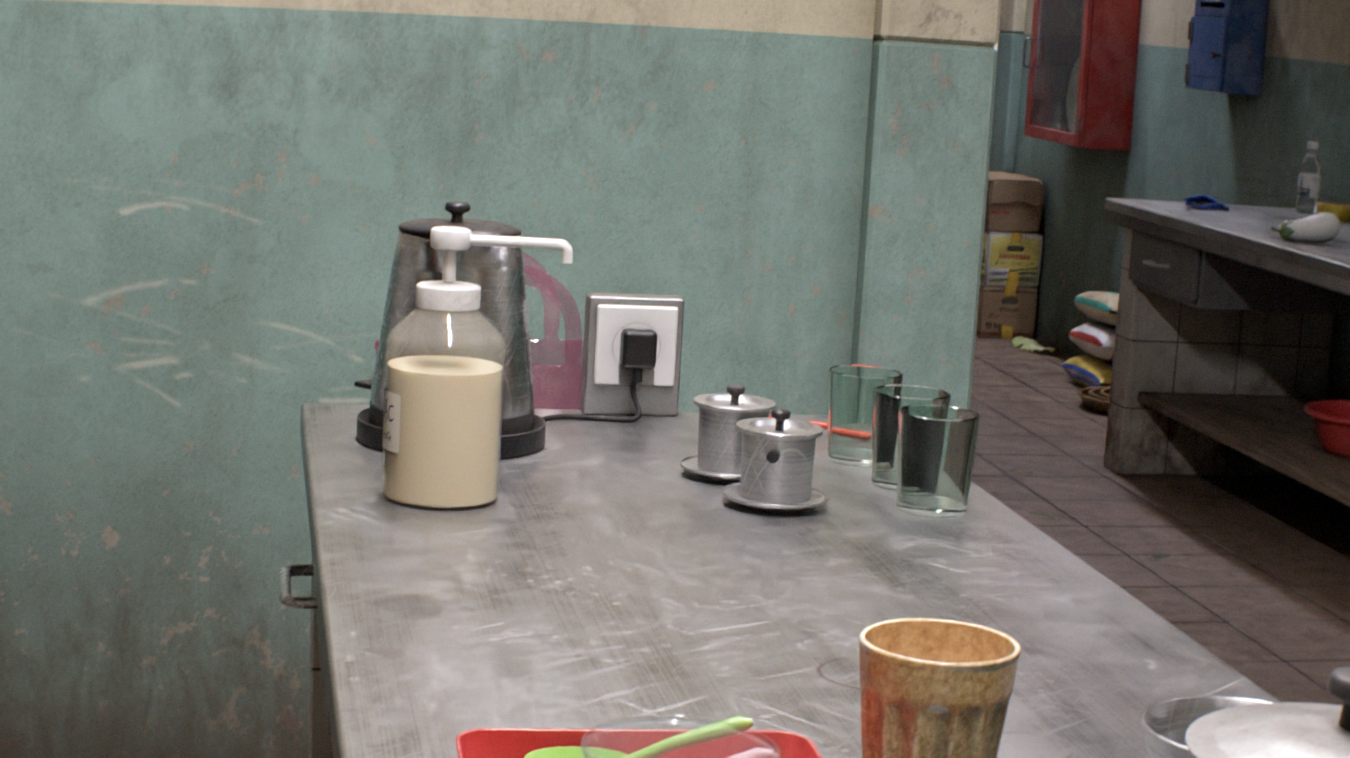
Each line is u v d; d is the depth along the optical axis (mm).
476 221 2080
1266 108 6975
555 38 3479
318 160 3446
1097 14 7979
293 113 3426
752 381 3641
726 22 3524
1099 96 8038
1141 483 6312
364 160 3460
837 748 1301
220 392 3485
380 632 1480
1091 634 1574
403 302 2046
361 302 3500
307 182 3449
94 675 3530
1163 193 7791
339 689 1354
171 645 3545
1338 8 6484
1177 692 1444
